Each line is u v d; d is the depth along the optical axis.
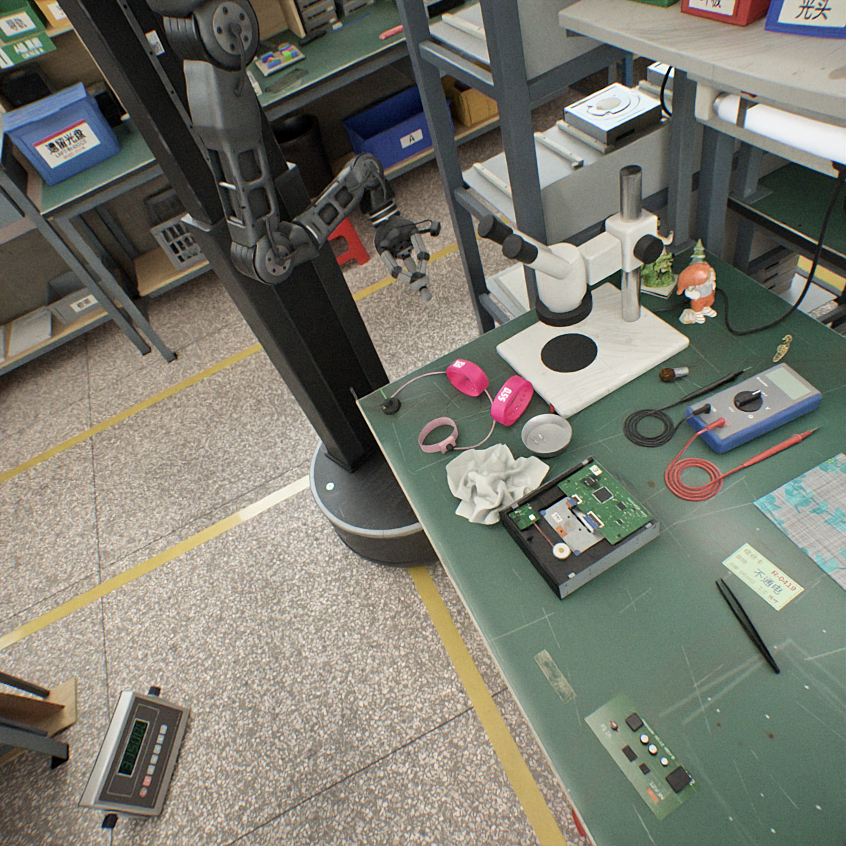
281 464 2.193
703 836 0.655
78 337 3.133
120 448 2.491
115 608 1.994
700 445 0.943
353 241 2.763
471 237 1.546
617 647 0.794
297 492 2.089
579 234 1.208
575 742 0.739
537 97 0.977
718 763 0.688
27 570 2.208
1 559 2.280
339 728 1.564
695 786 0.680
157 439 2.464
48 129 2.194
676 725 0.721
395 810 1.413
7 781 1.728
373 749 1.510
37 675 1.914
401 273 1.174
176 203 2.988
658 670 0.764
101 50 0.956
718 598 0.797
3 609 2.123
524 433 1.018
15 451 2.676
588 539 0.869
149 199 2.925
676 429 0.937
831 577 0.775
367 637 1.697
